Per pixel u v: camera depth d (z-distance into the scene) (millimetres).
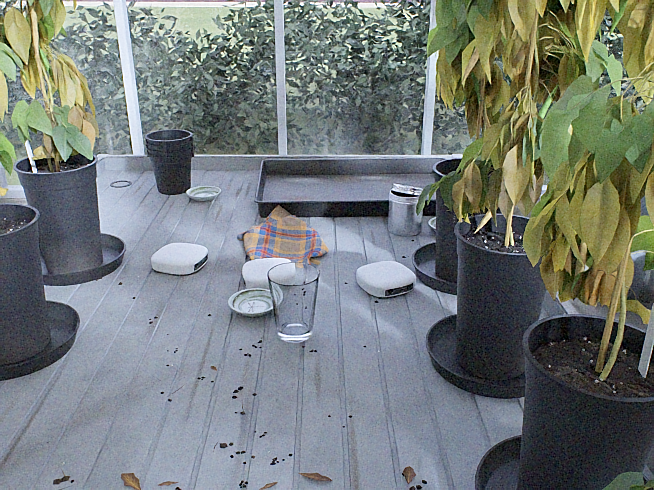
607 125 511
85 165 1333
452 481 799
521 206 863
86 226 1283
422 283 1290
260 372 1012
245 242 1438
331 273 1330
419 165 1950
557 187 587
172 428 884
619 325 631
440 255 1282
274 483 790
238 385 975
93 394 953
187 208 1688
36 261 1002
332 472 809
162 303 1209
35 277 1003
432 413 922
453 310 1190
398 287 1224
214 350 1063
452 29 1095
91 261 1321
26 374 994
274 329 1125
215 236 1507
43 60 1206
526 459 696
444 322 1100
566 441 631
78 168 1223
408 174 1947
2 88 864
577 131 500
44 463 822
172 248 1365
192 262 1311
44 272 1318
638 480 395
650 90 600
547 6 835
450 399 946
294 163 1928
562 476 652
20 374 987
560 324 718
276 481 794
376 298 1231
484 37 805
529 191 836
